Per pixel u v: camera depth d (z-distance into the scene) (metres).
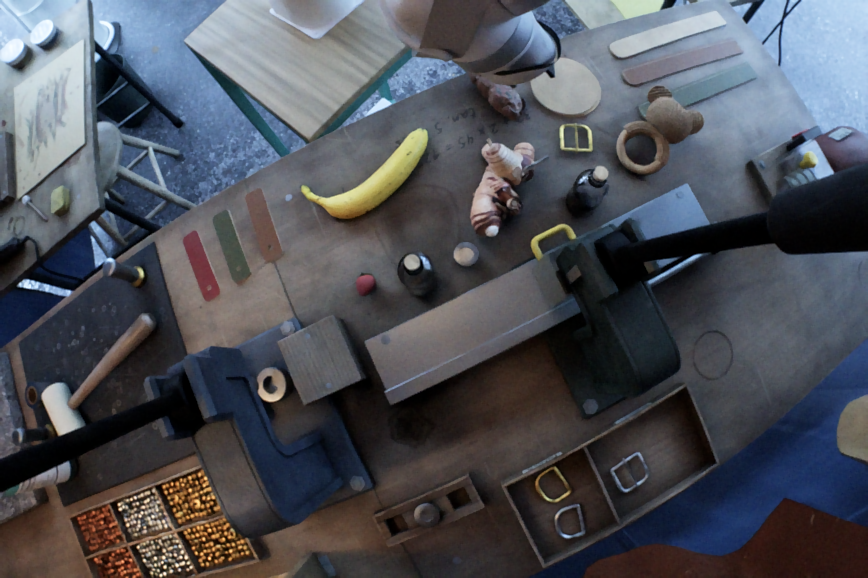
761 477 0.525
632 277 0.379
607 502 0.485
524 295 0.526
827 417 0.535
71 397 0.524
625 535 0.613
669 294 0.542
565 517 0.500
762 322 0.527
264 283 0.572
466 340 0.521
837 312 0.519
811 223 0.128
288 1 0.582
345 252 0.573
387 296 0.560
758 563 0.280
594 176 0.472
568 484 0.504
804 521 0.252
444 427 0.531
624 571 0.365
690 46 0.603
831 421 0.518
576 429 0.521
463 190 0.578
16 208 0.814
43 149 0.830
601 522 0.495
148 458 0.536
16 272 0.783
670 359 0.368
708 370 0.522
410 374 0.517
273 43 0.648
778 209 0.149
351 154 0.595
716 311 0.534
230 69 0.644
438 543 0.506
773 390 0.510
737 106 0.581
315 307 0.563
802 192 0.134
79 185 0.805
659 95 0.540
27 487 0.433
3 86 0.894
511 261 0.559
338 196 0.562
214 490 0.337
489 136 0.589
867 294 0.519
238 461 0.340
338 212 0.558
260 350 0.539
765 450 0.593
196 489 0.520
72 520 0.509
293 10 0.603
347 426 0.536
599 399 0.514
